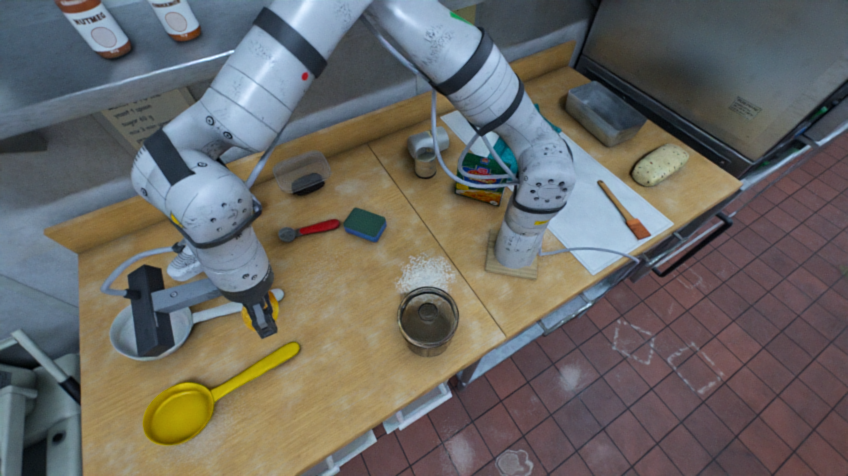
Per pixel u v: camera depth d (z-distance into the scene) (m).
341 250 0.852
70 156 0.732
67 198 0.788
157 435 0.602
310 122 0.972
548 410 1.454
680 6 0.979
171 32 0.509
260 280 0.468
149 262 0.833
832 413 1.447
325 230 0.877
